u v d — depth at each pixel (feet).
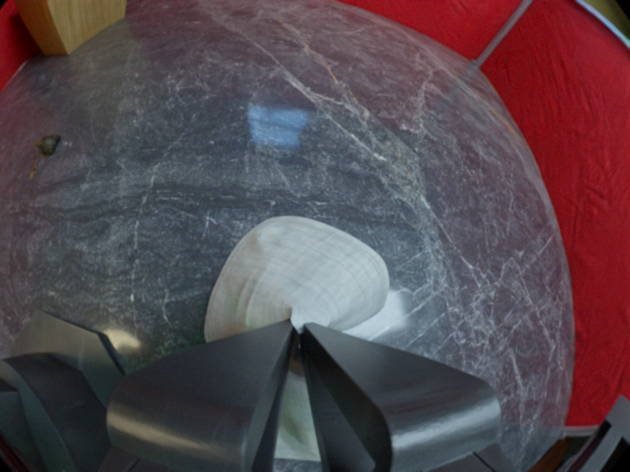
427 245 0.861
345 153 0.921
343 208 0.825
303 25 1.338
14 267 0.416
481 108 1.570
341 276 0.359
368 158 0.942
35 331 0.373
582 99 0.929
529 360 0.804
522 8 1.148
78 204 0.587
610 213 0.814
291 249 0.418
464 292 0.832
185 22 1.107
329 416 0.180
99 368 0.427
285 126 0.901
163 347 0.535
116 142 0.701
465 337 0.763
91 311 0.499
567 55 0.903
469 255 0.906
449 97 1.427
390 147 1.004
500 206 1.108
